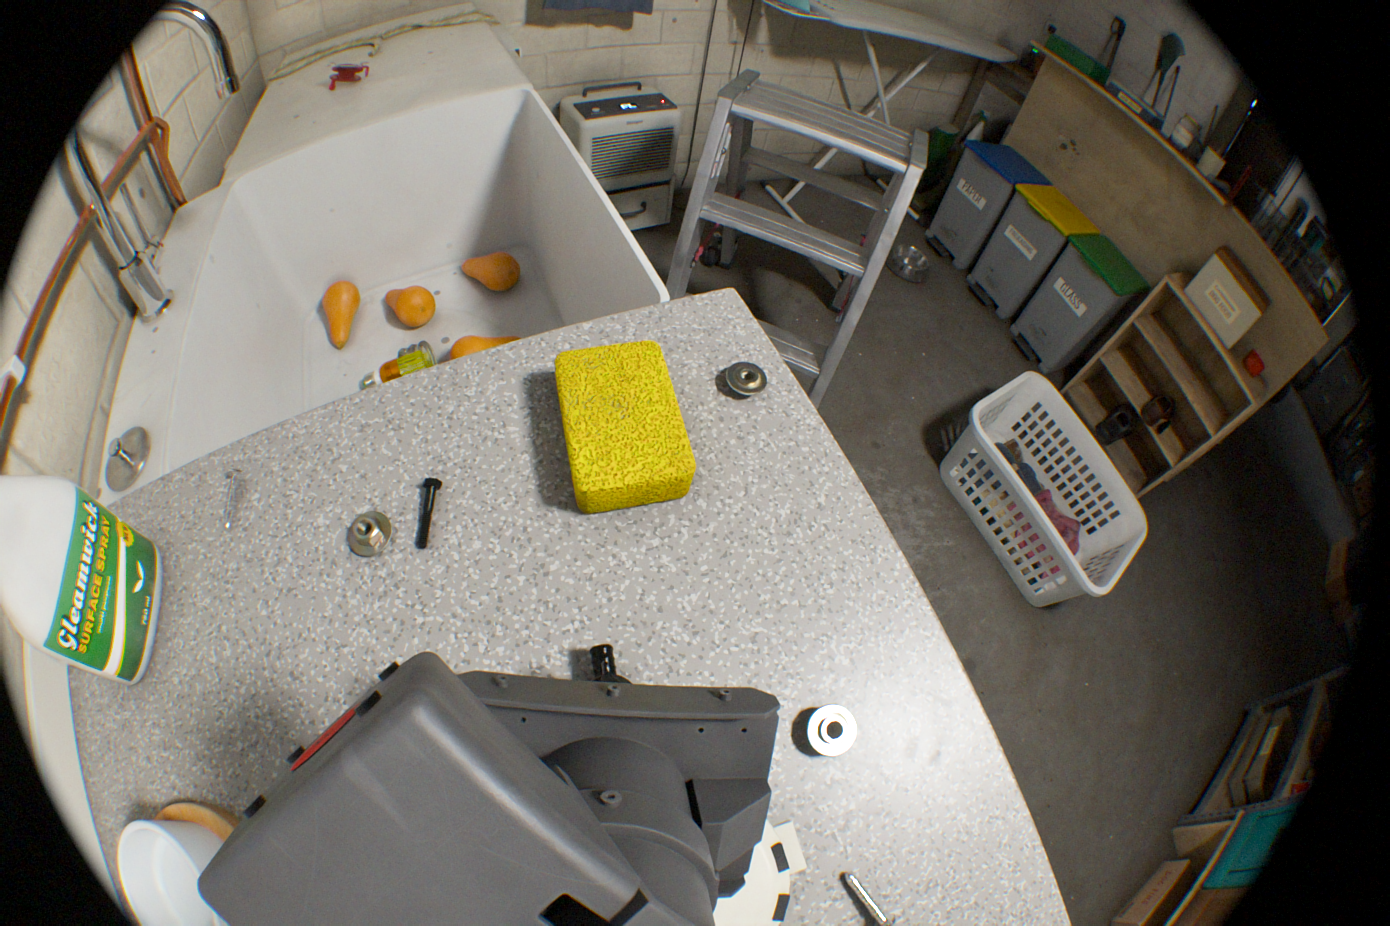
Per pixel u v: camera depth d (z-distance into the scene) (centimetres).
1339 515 187.7
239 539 27.9
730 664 28.5
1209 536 151.1
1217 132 251.0
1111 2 132.8
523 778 7.4
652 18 126.5
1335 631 137.7
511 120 70.2
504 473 32.3
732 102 89.9
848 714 26.8
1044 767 108.4
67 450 26.9
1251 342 104.5
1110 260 137.8
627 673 27.7
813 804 25.3
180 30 37.7
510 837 6.5
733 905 19.8
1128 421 160.5
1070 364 178.2
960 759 26.8
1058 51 118.3
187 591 25.6
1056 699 117.4
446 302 84.0
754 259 179.0
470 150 71.5
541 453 33.2
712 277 171.9
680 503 32.7
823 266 182.1
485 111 66.9
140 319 40.1
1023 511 119.6
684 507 32.6
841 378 157.7
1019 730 113.0
